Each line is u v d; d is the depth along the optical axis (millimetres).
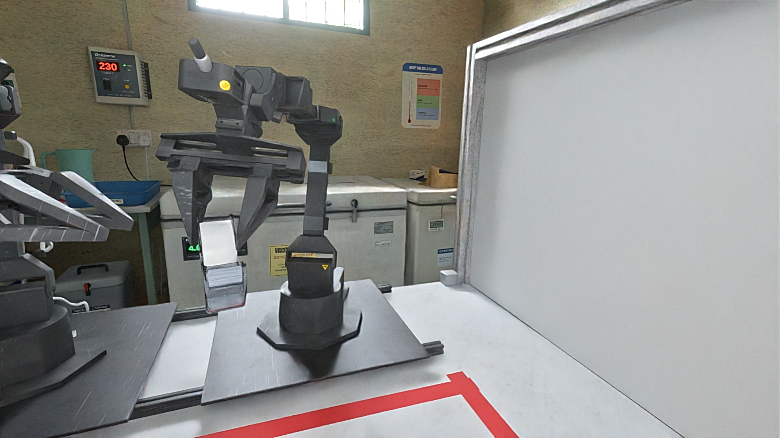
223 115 387
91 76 1871
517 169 864
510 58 869
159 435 528
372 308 859
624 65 610
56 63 1815
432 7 2420
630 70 601
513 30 797
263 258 1615
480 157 1002
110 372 618
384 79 2405
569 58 711
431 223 1937
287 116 678
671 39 543
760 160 456
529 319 851
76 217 294
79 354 649
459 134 2691
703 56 507
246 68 446
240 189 1676
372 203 1746
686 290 539
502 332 823
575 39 697
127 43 1883
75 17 1805
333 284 786
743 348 482
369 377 659
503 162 911
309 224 769
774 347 454
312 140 798
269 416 565
